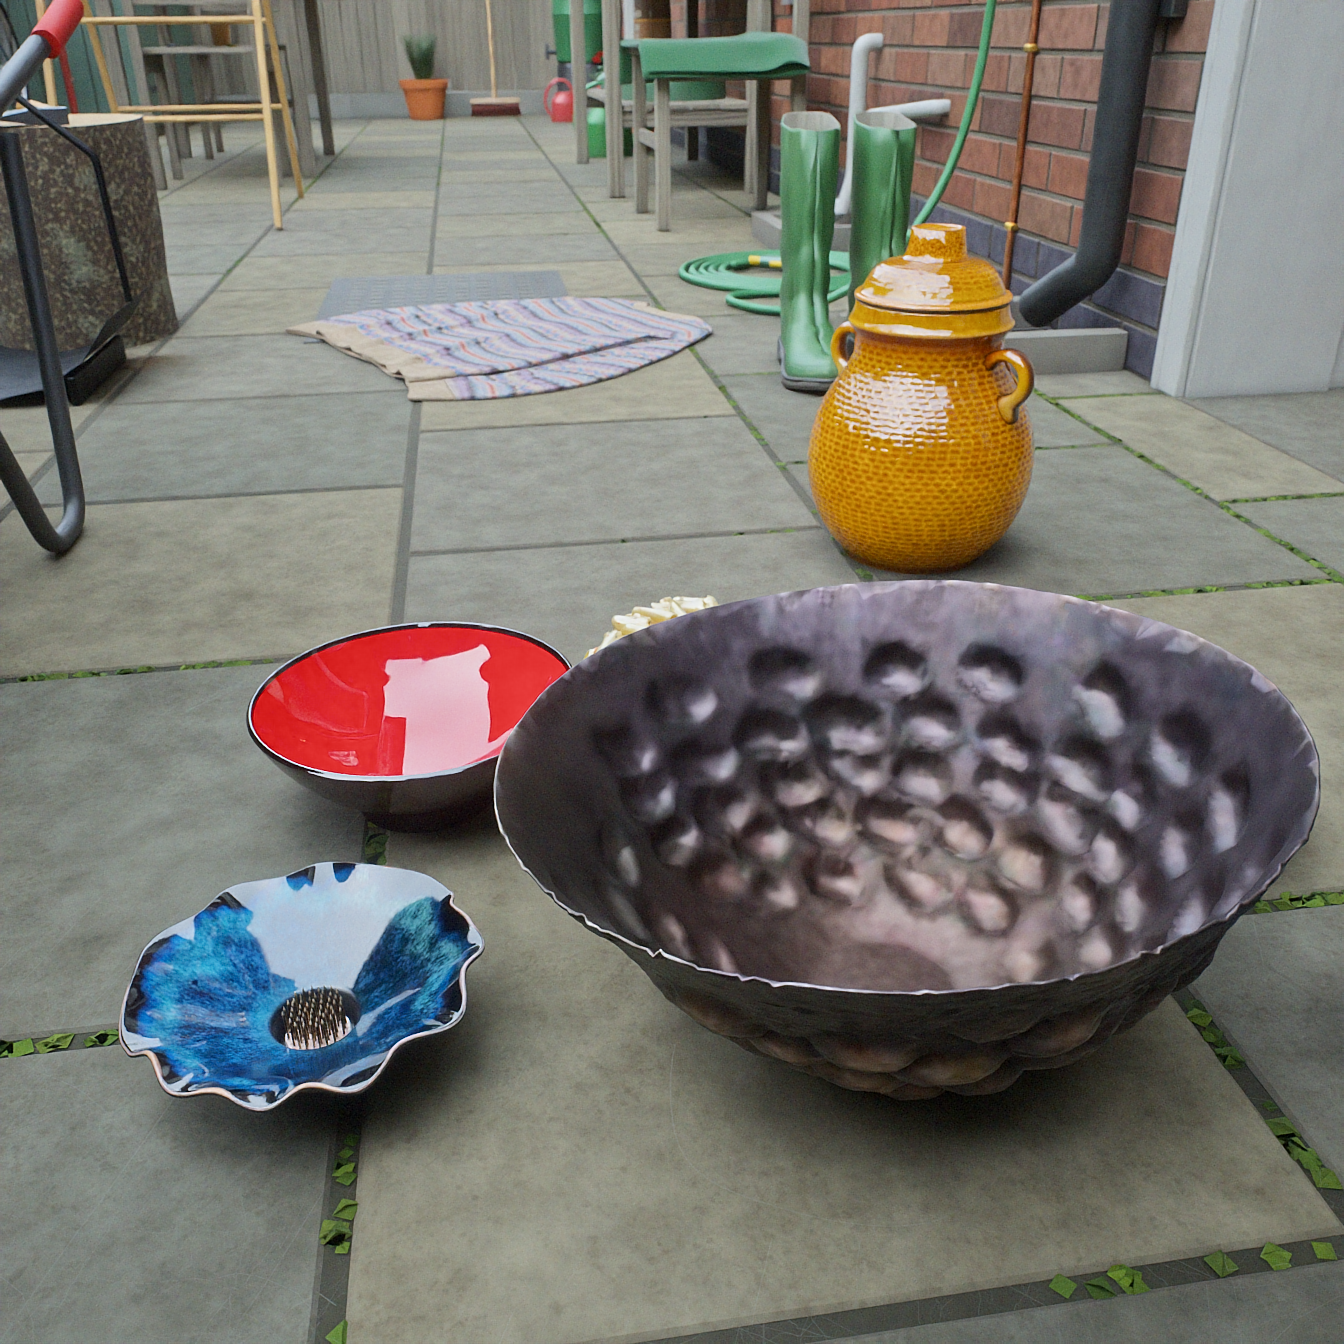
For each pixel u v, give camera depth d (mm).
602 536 1352
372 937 693
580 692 732
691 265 2818
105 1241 567
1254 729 631
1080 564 1269
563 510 1426
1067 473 1529
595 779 707
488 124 7467
